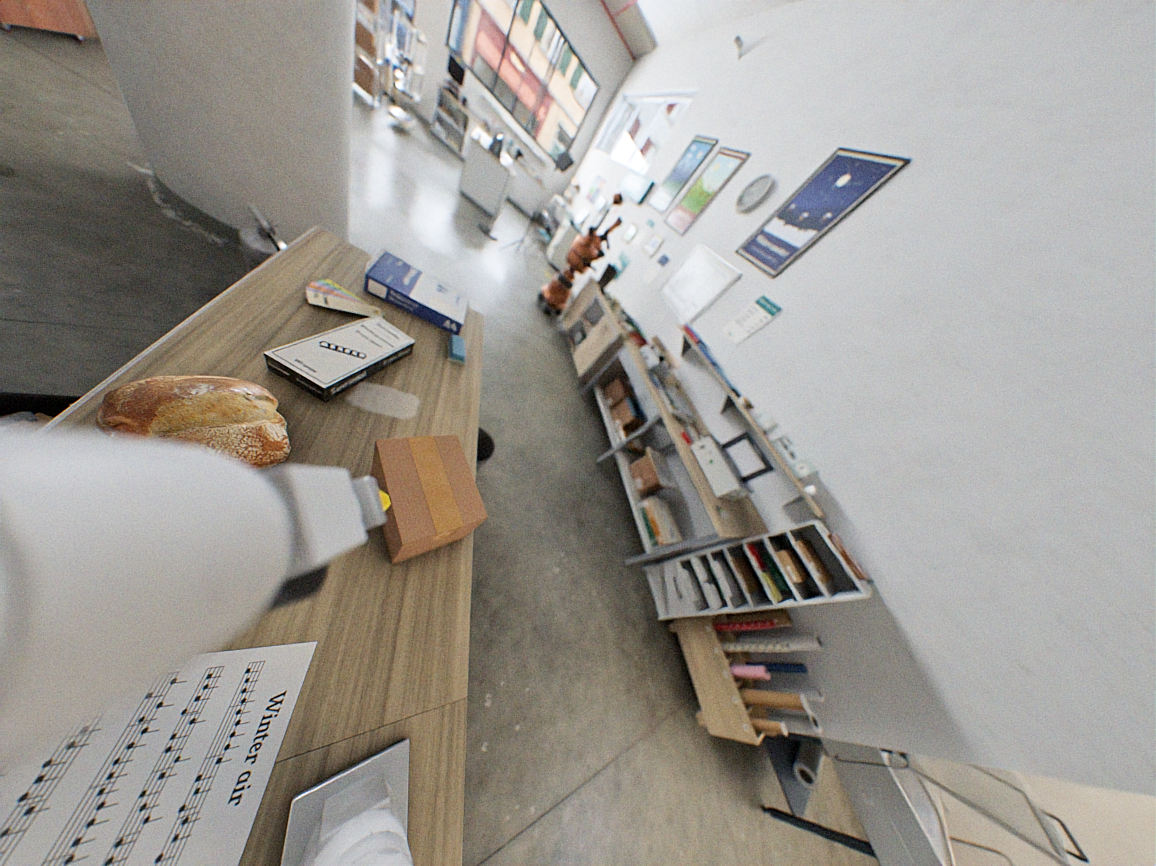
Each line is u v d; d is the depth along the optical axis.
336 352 0.556
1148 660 0.828
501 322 2.987
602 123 6.382
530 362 2.902
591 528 2.077
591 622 1.613
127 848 0.215
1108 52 1.116
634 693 1.526
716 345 2.492
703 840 1.302
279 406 0.475
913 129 1.626
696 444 1.940
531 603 1.444
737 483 1.646
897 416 1.440
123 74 1.018
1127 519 0.904
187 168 1.213
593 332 3.221
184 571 0.053
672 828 1.245
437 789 0.347
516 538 1.610
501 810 0.930
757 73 2.769
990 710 1.031
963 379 1.278
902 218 1.588
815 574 1.339
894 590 1.313
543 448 2.241
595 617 1.651
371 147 3.391
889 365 1.509
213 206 1.328
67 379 0.829
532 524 1.743
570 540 1.874
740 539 1.916
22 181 1.011
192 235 1.336
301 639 0.345
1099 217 1.064
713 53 3.459
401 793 0.319
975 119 1.414
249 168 1.254
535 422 2.367
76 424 0.319
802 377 1.862
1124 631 0.867
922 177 1.549
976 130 1.403
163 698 0.262
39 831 0.198
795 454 1.658
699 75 3.607
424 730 0.371
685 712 1.675
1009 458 1.128
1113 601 0.893
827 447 1.666
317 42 1.096
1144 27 1.056
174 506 0.055
